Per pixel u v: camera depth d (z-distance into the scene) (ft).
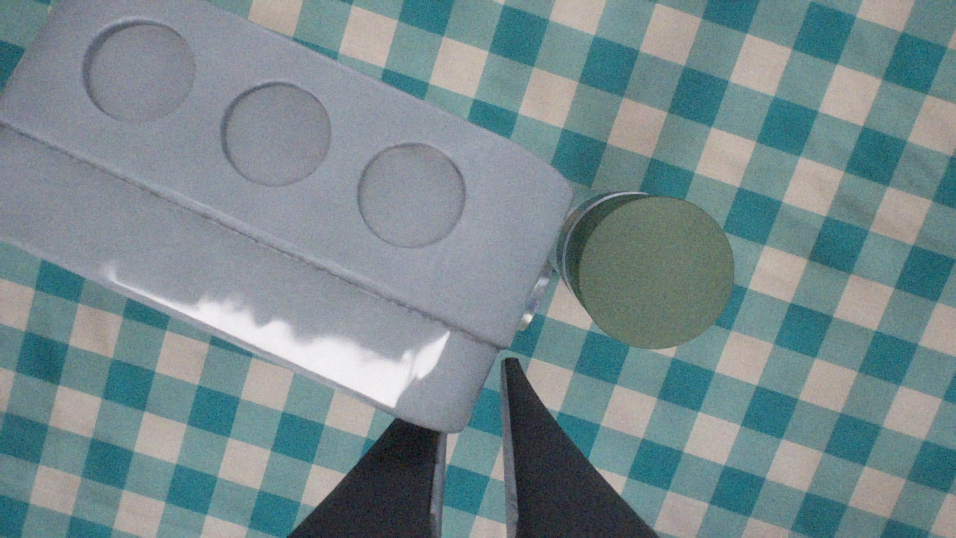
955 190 1.408
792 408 1.483
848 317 1.451
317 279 0.378
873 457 1.497
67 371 1.494
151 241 0.375
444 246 0.378
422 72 1.387
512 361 0.529
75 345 1.485
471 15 1.369
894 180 1.407
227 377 1.491
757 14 1.361
